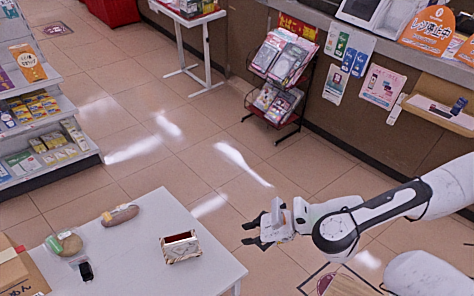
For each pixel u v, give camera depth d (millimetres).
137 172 2403
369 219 620
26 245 1971
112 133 2679
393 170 2351
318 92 2456
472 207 2049
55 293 950
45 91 2040
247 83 3214
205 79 3244
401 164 2244
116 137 2649
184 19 2577
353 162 2506
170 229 1108
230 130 2752
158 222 1127
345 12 2008
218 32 2989
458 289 497
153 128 2741
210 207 2203
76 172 2356
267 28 2524
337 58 2168
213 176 2398
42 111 2010
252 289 1808
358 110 2276
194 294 953
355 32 1994
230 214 2166
